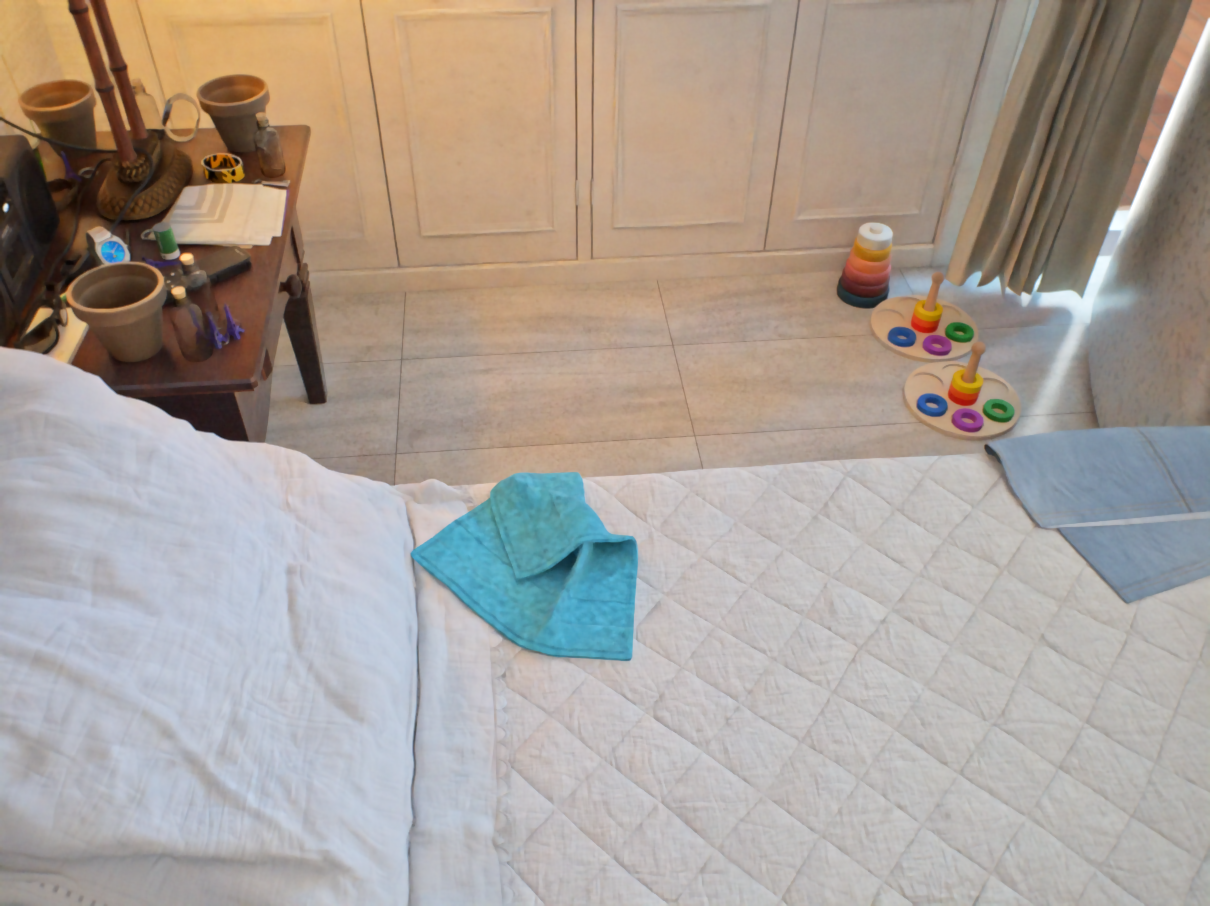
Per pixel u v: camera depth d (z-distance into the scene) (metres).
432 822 0.929
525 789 0.978
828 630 1.114
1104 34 2.049
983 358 2.316
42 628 0.785
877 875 0.923
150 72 2.058
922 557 1.189
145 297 1.378
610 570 1.165
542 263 2.463
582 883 0.915
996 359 2.314
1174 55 3.498
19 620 0.784
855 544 1.202
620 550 1.183
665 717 1.035
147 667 0.803
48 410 0.930
